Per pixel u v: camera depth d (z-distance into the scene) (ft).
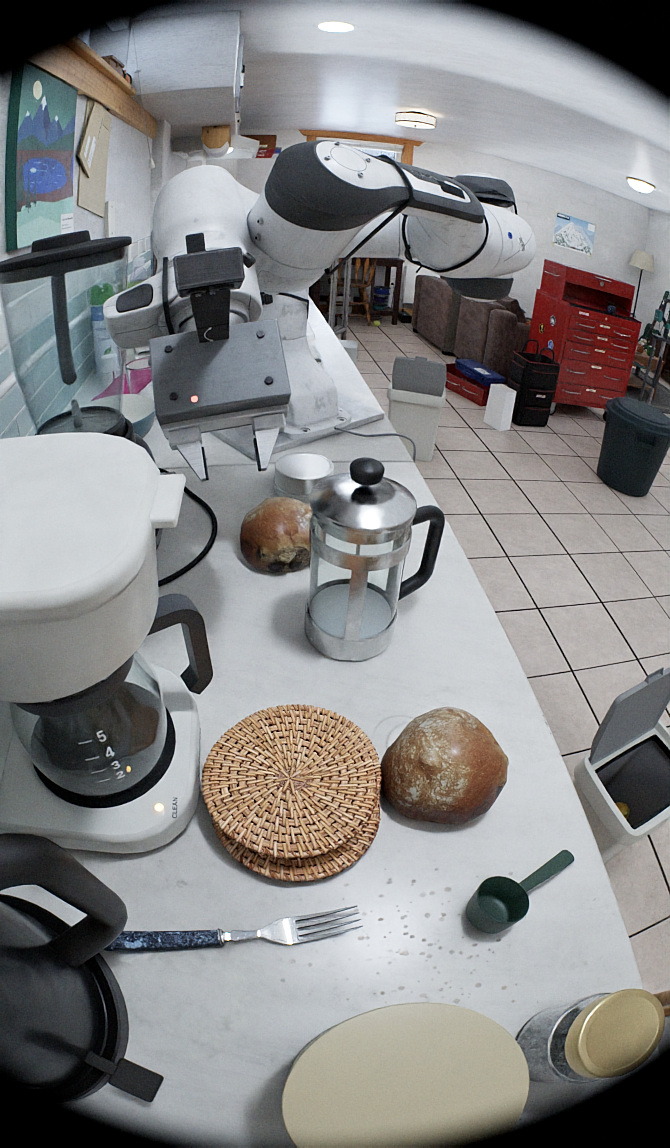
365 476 1.408
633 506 8.619
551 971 0.927
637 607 6.492
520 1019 0.832
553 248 16.881
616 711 3.143
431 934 1.042
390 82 6.677
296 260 1.387
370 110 9.590
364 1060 0.553
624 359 10.492
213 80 3.311
